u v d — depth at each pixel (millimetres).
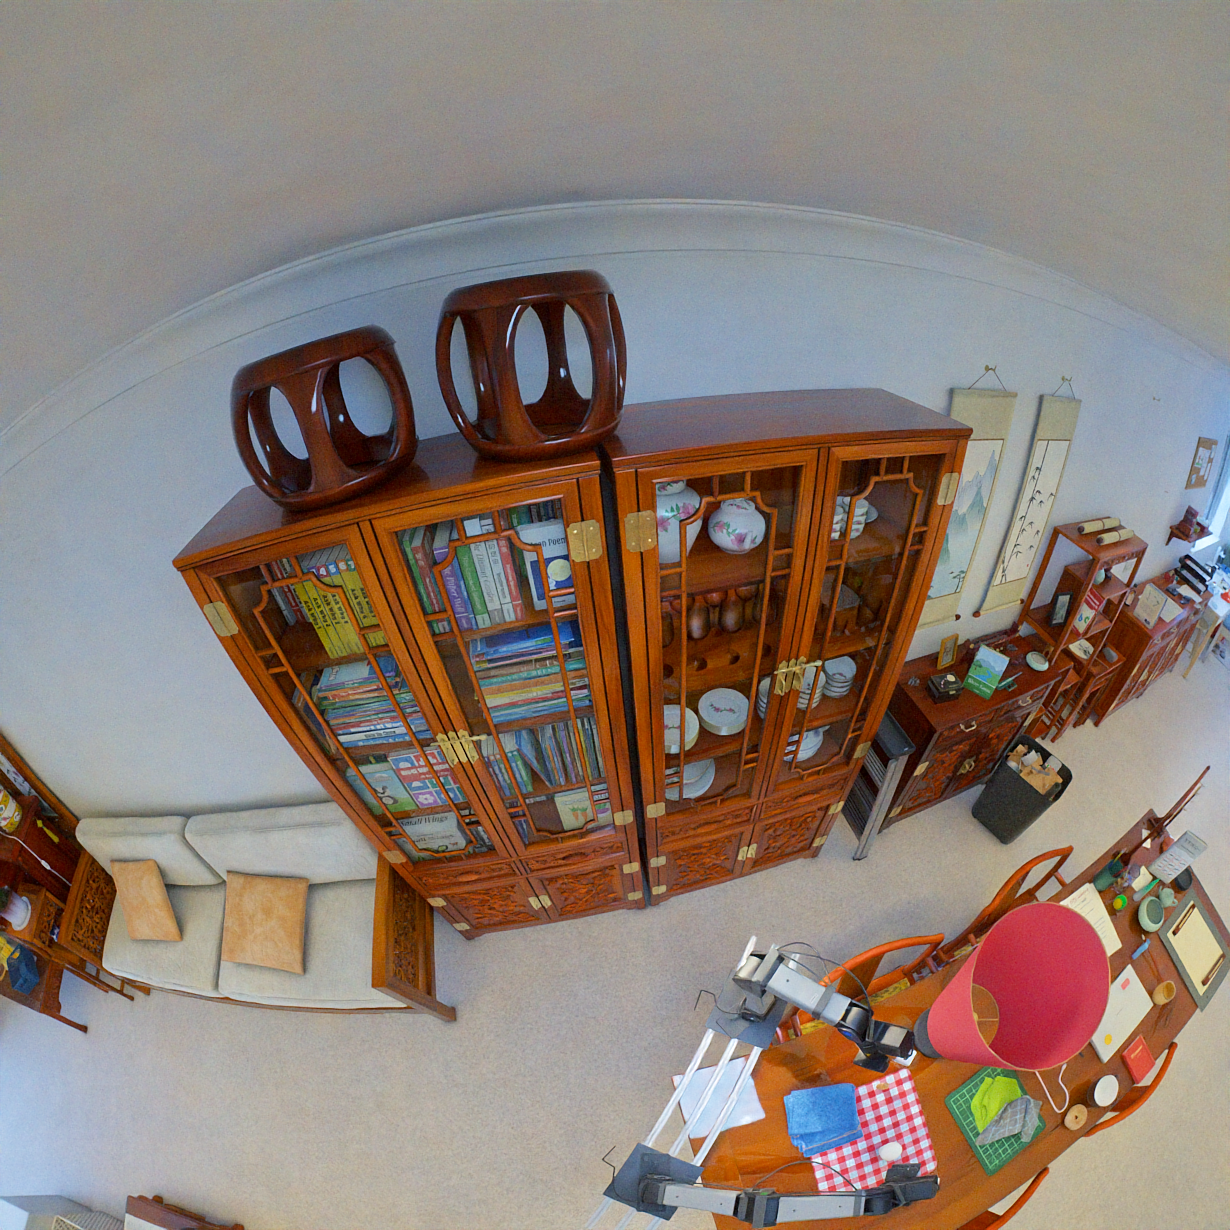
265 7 62
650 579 1046
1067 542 1917
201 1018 1505
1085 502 1784
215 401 939
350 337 711
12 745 1275
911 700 1888
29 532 888
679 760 1475
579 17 144
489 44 163
